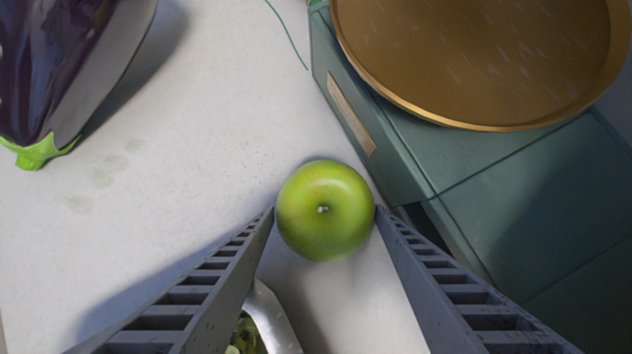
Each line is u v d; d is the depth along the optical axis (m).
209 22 0.246
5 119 0.164
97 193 0.204
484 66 0.102
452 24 0.107
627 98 0.162
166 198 0.202
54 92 0.163
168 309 0.067
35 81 0.155
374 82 0.095
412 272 0.090
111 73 0.180
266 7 0.249
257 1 0.251
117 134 0.217
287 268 0.188
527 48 0.104
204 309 0.066
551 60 0.102
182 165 0.209
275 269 0.188
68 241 0.194
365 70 0.096
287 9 0.248
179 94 0.226
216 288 0.075
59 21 0.142
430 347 0.075
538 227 0.114
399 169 0.133
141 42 0.190
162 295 0.072
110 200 0.202
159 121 0.219
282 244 0.192
